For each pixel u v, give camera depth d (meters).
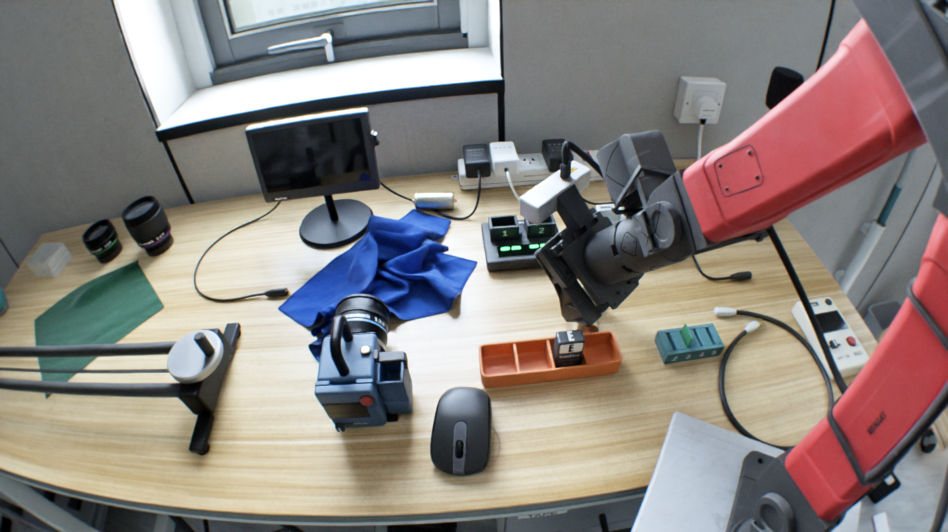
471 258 0.658
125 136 0.712
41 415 0.471
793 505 0.232
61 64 0.579
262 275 0.658
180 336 0.577
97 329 0.589
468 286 0.619
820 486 0.209
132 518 1.164
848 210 0.974
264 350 0.555
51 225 0.822
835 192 0.930
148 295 0.639
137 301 0.630
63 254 0.711
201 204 0.819
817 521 0.209
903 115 0.126
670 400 0.474
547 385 0.502
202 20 0.764
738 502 0.347
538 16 0.652
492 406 0.487
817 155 0.189
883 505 1.014
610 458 0.433
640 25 0.664
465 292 0.611
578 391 0.493
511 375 0.486
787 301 0.562
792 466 0.233
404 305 0.598
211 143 0.754
